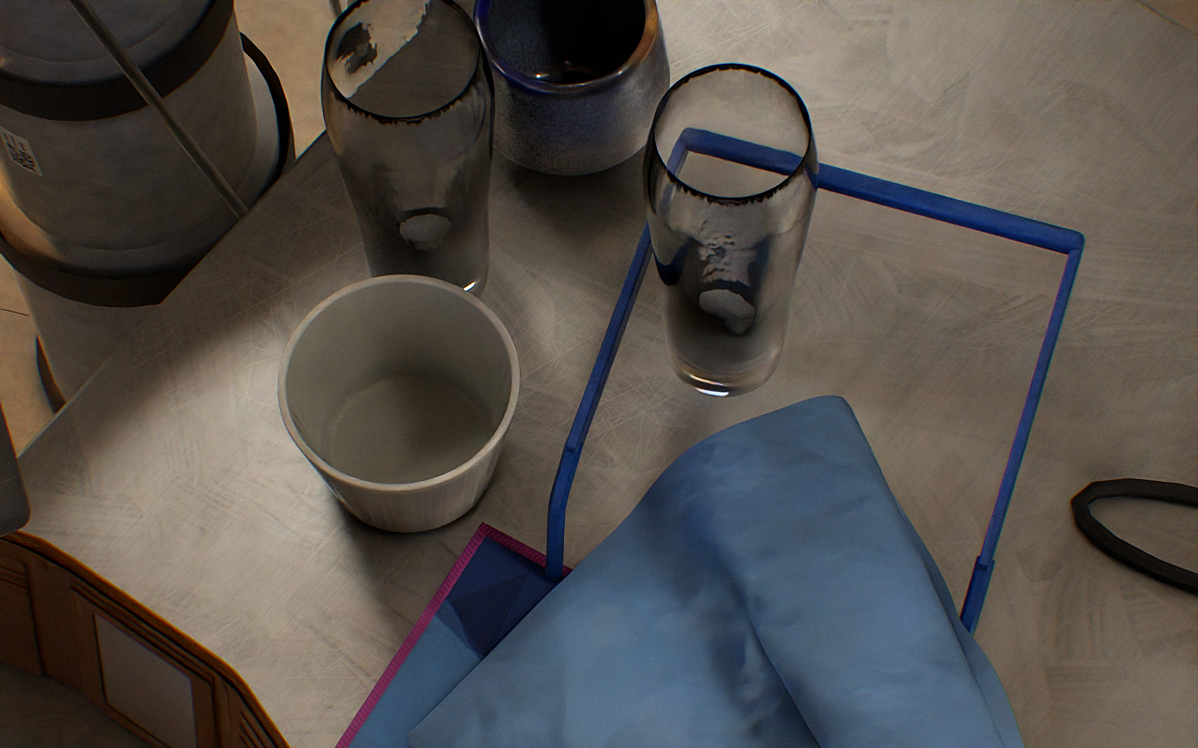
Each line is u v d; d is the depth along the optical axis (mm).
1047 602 1076
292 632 1077
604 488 1099
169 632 988
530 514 1095
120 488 1103
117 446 1111
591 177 1156
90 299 1686
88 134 1570
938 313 1128
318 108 2002
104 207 1632
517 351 1124
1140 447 1102
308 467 1105
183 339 1129
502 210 1151
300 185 1157
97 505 1100
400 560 1088
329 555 1090
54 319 1751
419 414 1106
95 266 1667
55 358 1814
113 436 1112
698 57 1179
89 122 1560
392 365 1108
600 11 1156
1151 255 1136
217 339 1129
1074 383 1114
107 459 1108
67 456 1109
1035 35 1180
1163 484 1089
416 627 1074
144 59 1531
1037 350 1120
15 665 1071
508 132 1121
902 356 1120
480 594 1079
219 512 1098
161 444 1111
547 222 1148
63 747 1060
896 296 1131
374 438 1102
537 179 1156
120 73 1530
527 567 1083
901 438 1105
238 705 987
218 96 1608
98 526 1097
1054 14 1184
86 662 1043
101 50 1527
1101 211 1145
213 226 1677
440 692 1063
